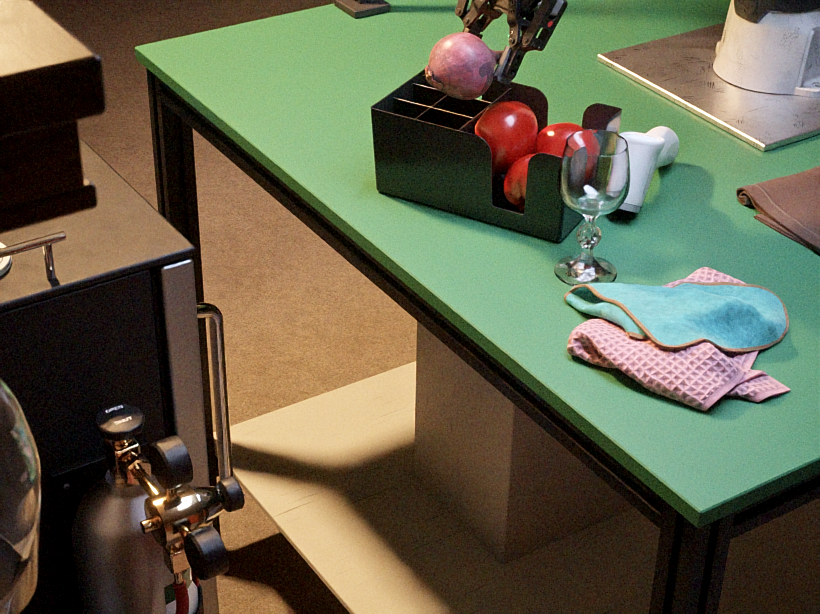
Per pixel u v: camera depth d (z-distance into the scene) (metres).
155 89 2.073
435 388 2.214
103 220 1.696
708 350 1.386
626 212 1.682
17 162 0.458
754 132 1.838
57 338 1.608
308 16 2.155
